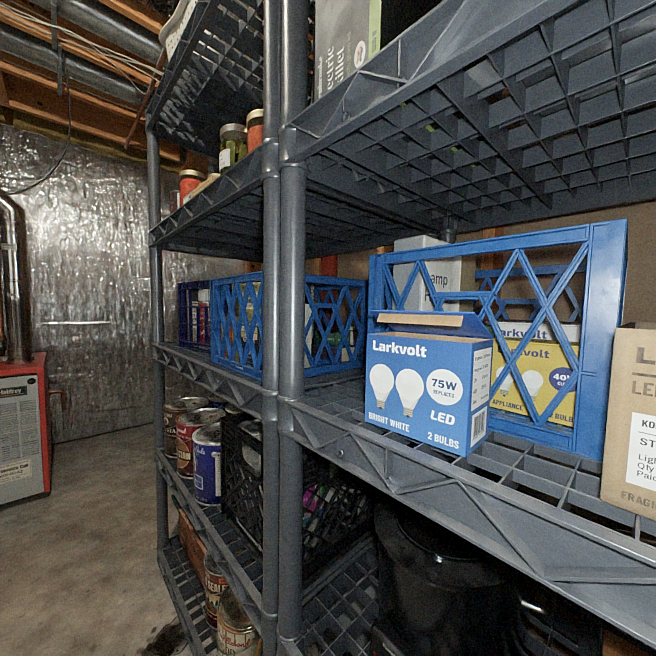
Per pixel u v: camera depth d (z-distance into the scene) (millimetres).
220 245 1254
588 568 213
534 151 500
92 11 1271
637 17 270
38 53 1476
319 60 437
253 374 639
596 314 305
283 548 507
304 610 579
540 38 290
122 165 2426
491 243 373
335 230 953
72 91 1719
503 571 415
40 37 1355
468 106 357
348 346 726
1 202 1553
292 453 493
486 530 267
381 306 492
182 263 2786
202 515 820
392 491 327
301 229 471
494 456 336
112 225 2405
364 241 1098
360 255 1392
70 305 2263
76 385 2315
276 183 499
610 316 291
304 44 452
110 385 2466
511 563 241
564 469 289
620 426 227
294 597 513
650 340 213
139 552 1295
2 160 1981
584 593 214
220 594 911
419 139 441
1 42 1404
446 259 524
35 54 1475
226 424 784
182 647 938
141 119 1956
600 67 319
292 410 465
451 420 313
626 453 225
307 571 629
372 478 355
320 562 655
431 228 814
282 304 480
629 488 224
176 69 817
